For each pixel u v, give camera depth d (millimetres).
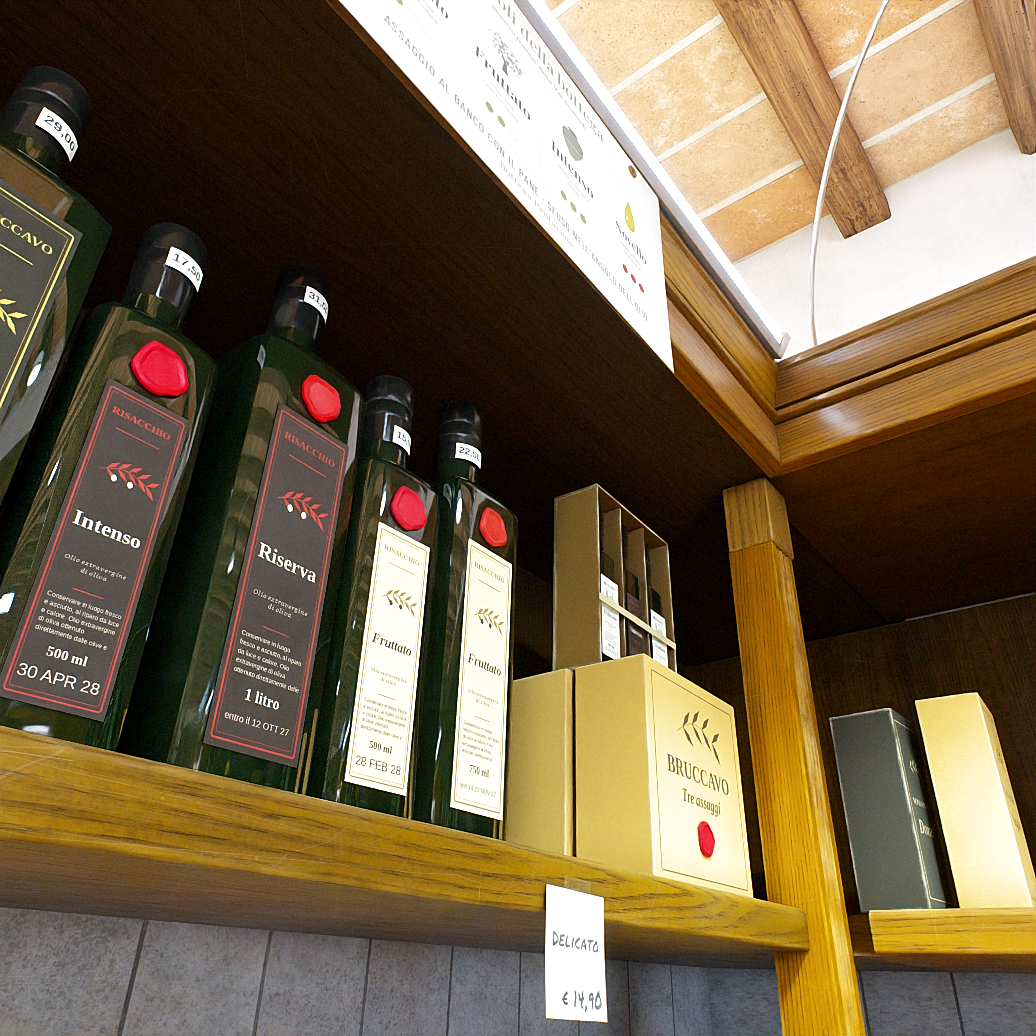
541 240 578
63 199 336
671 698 621
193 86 486
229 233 581
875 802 684
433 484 508
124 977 530
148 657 338
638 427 765
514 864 389
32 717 274
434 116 494
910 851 652
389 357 691
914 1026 931
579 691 628
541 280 610
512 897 381
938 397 727
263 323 660
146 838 257
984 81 1293
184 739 310
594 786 585
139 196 556
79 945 515
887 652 1121
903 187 1450
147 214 569
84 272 336
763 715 725
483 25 467
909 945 607
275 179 541
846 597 1073
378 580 417
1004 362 702
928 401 731
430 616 443
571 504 724
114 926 534
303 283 472
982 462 794
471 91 427
